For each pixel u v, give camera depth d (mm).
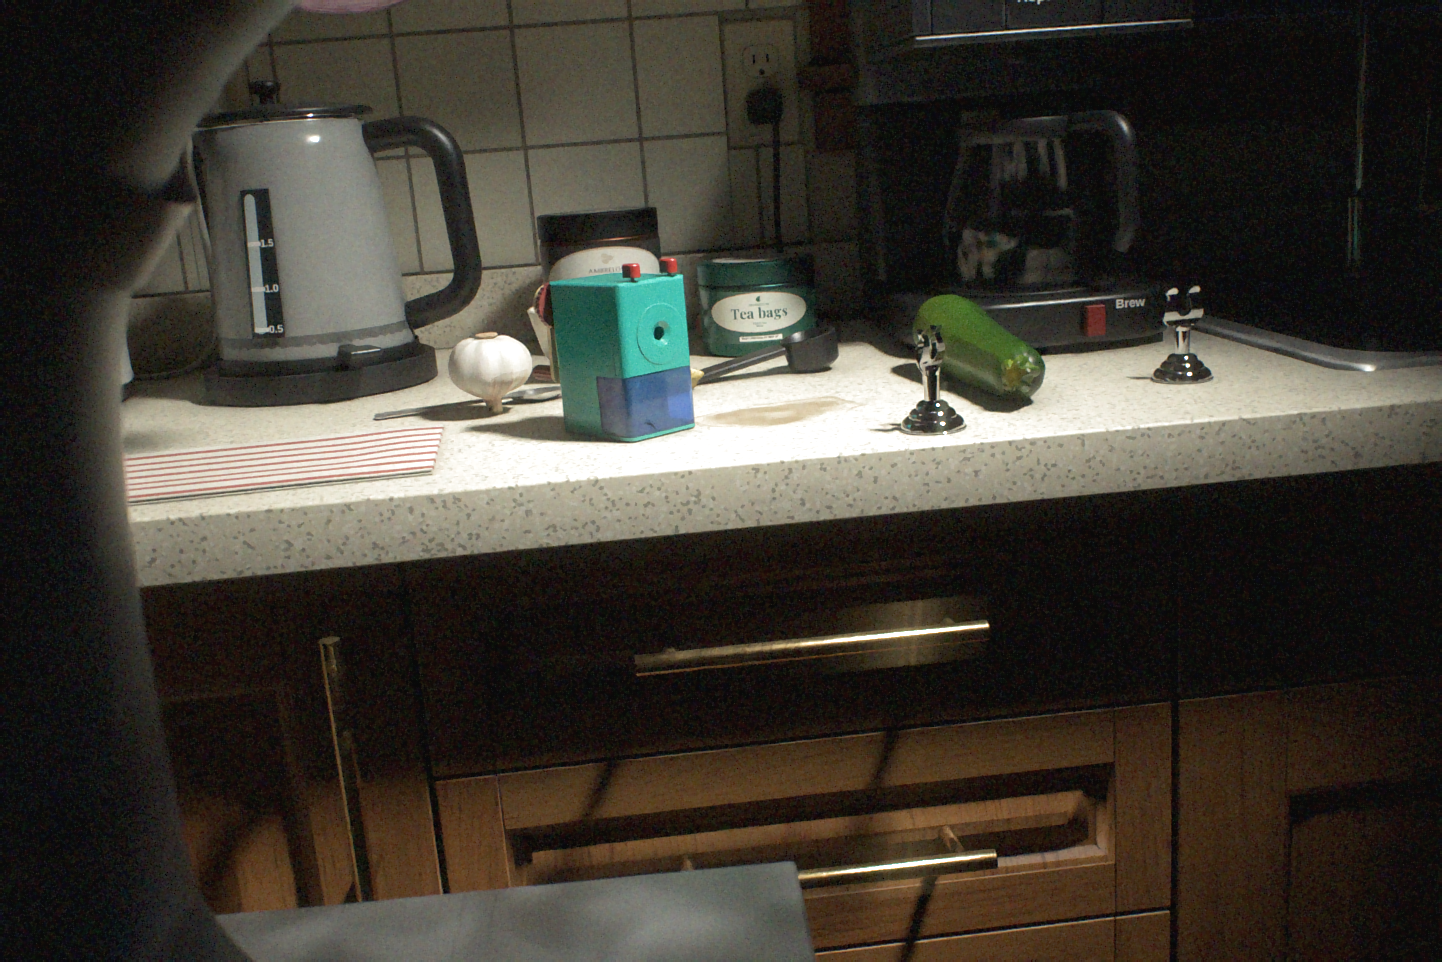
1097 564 828
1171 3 963
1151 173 1355
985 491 759
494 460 796
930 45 954
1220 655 844
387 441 858
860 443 767
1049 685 839
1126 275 1108
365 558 735
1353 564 840
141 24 219
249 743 804
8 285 224
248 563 730
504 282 1301
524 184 1297
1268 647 846
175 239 1279
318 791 810
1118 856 870
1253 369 897
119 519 267
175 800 293
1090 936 882
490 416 938
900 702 832
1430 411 773
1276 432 767
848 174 1327
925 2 947
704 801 835
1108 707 847
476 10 1256
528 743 815
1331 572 840
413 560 738
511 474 756
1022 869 867
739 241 1328
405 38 1256
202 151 1068
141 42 221
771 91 1285
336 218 1048
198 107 248
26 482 237
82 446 250
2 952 238
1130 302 1002
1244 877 883
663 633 808
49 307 233
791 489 748
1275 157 1363
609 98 1285
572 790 825
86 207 226
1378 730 867
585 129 1290
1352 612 849
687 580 801
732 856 846
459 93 1272
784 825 849
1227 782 865
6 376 229
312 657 790
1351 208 1299
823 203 1332
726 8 1277
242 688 793
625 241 1163
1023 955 881
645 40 1276
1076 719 846
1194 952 892
